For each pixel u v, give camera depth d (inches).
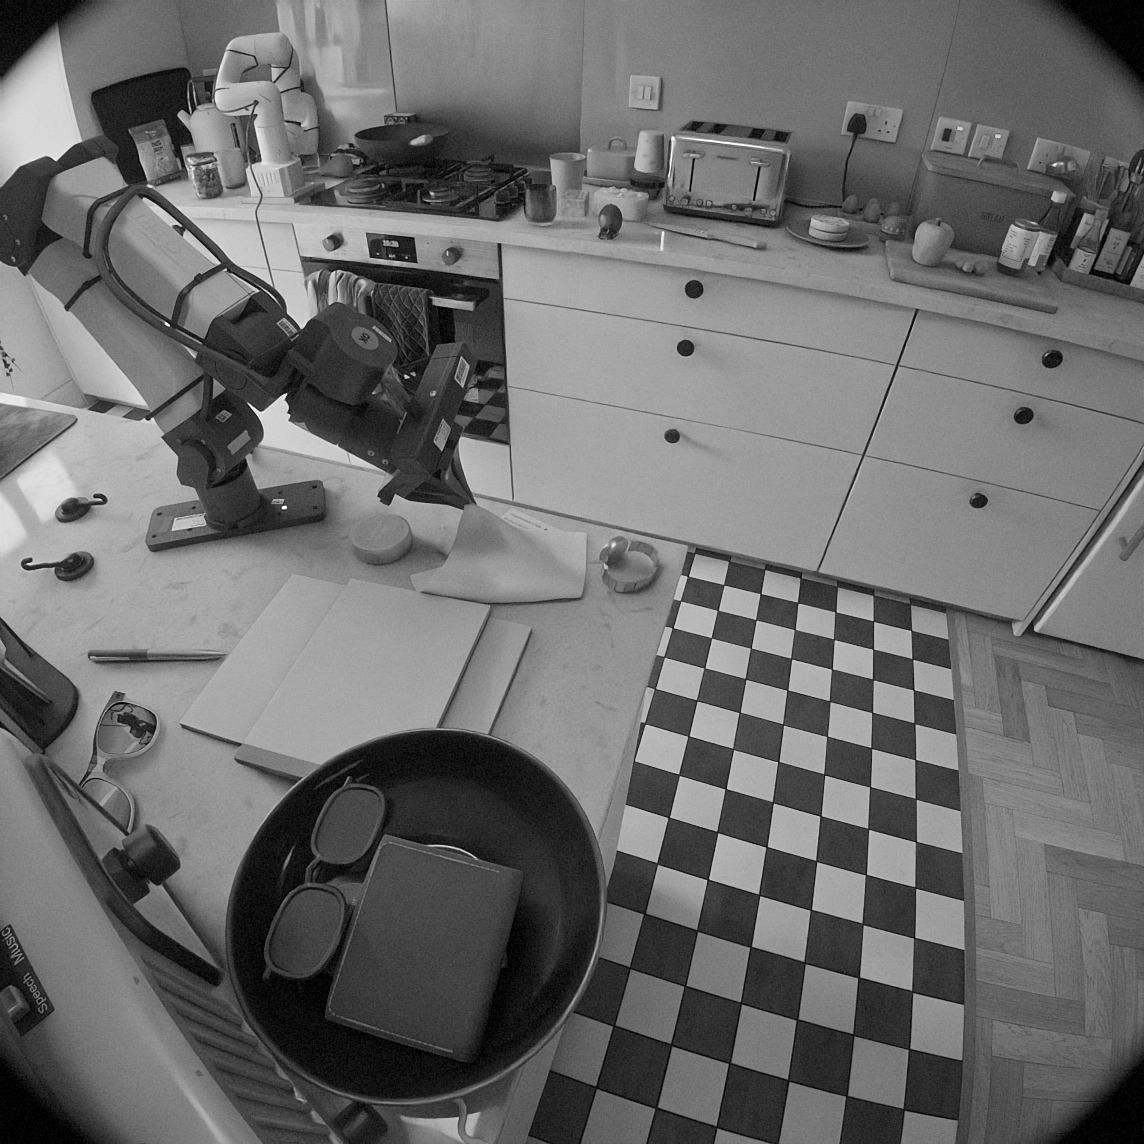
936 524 65.40
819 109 63.33
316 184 68.99
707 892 51.45
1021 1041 42.49
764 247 56.15
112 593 25.67
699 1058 42.89
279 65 64.84
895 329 54.09
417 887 15.13
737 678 66.65
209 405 23.79
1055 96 54.50
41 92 64.83
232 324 20.58
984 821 55.53
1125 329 49.09
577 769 20.76
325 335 20.07
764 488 69.33
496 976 14.38
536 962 15.79
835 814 56.25
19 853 10.34
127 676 22.78
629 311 60.89
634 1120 40.10
